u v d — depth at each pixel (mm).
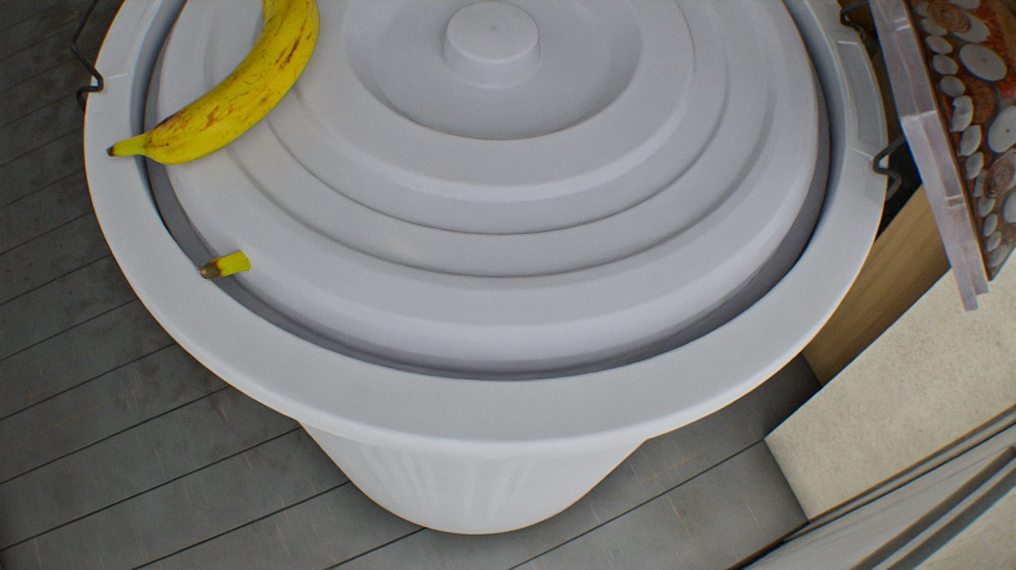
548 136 414
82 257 1015
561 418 353
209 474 898
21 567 839
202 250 420
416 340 375
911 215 687
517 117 450
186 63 435
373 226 395
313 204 400
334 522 879
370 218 397
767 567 681
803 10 483
